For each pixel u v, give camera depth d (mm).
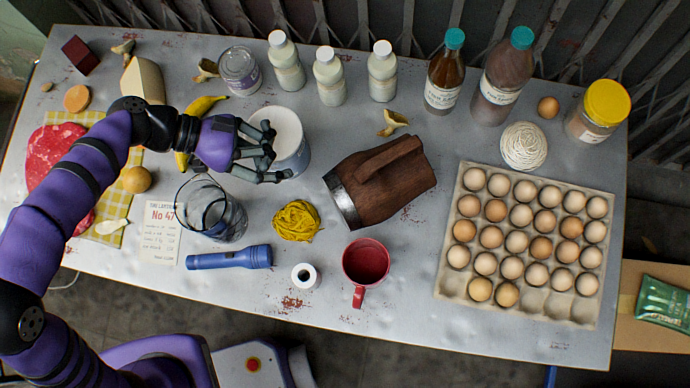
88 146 642
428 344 912
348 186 870
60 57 1141
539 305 898
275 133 827
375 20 1243
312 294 953
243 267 976
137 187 992
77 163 620
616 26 1034
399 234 968
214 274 977
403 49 1306
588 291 865
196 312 1717
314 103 1050
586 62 1206
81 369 629
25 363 540
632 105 1351
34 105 1114
